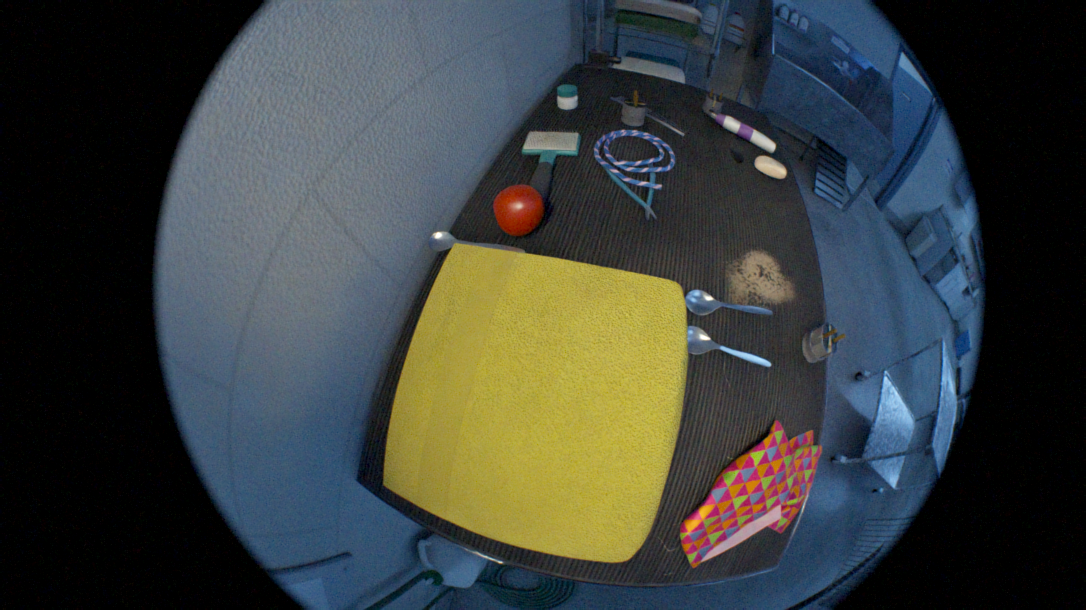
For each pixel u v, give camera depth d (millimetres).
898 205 1333
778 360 283
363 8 98
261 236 116
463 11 226
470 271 293
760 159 421
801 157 1736
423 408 227
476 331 259
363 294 271
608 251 353
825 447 812
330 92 133
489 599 584
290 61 68
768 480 198
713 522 194
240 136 58
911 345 928
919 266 1266
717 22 422
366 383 291
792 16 687
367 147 213
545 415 223
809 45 843
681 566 177
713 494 208
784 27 852
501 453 209
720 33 449
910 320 1031
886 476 397
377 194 254
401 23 156
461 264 299
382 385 278
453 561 360
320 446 193
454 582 317
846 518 506
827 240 1375
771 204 398
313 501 150
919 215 1093
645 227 369
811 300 317
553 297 275
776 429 230
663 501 223
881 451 507
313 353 197
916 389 727
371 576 195
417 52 207
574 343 252
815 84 845
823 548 452
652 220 375
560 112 502
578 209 383
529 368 242
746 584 510
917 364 827
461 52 277
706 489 224
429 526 206
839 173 1427
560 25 519
